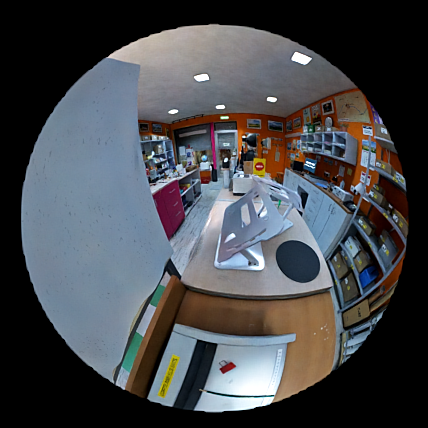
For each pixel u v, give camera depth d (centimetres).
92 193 14.0
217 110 287.0
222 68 66.2
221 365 9.0
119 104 11.5
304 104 121.7
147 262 32.1
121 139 18.0
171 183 171.3
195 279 35.0
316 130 114.8
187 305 29.4
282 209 68.2
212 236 52.7
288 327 18.4
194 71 70.8
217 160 451.4
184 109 245.7
